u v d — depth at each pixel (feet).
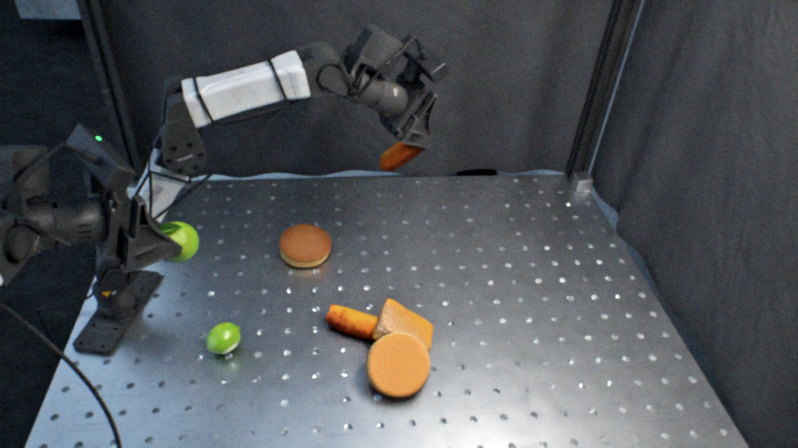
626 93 4.308
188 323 3.532
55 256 8.224
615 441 3.064
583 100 4.600
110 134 10.756
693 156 3.594
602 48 4.272
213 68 4.144
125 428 2.983
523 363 3.425
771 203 2.977
